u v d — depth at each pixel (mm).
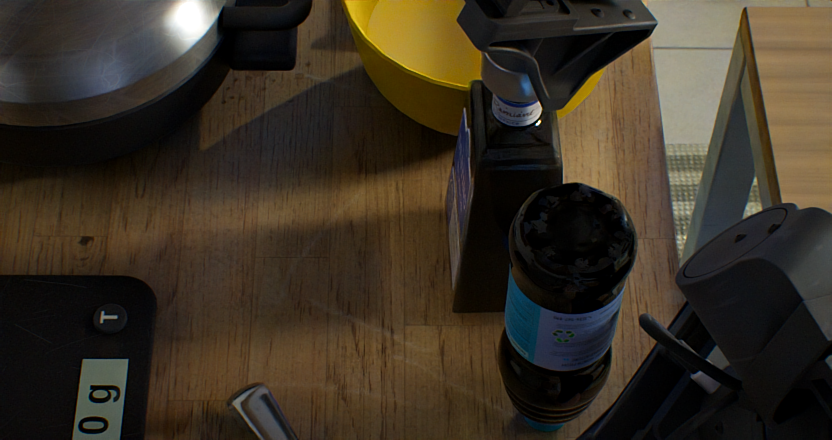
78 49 928
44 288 930
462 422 907
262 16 974
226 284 957
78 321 918
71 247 969
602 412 913
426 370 926
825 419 672
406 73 936
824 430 672
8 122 945
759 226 688
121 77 938
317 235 979
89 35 932
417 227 984
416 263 969
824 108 993
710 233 1180
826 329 637
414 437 901
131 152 1012
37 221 980
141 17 942
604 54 811
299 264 966
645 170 1013
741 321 669
